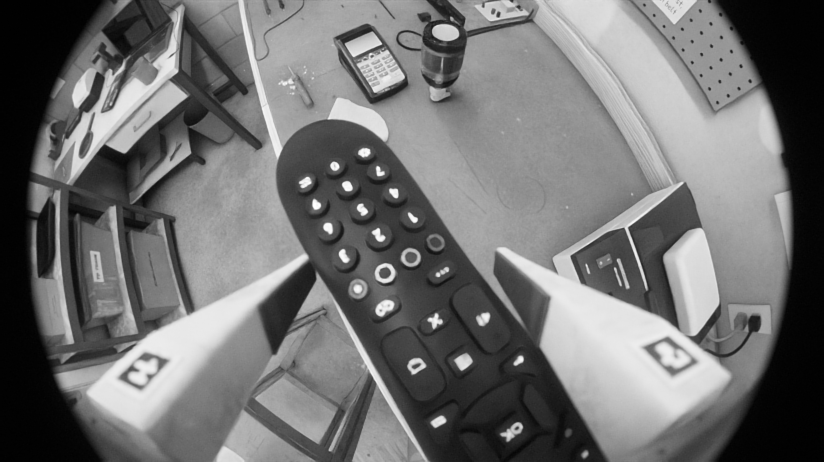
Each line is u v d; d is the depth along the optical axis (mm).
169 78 642
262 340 61
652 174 416
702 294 249
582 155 445
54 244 462
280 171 114
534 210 429
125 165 1225
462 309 84
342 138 119
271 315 66
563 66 478
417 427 72
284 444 360
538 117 456
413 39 485
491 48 482
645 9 238
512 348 81
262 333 62
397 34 481
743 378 233
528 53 481
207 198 1372
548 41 489
